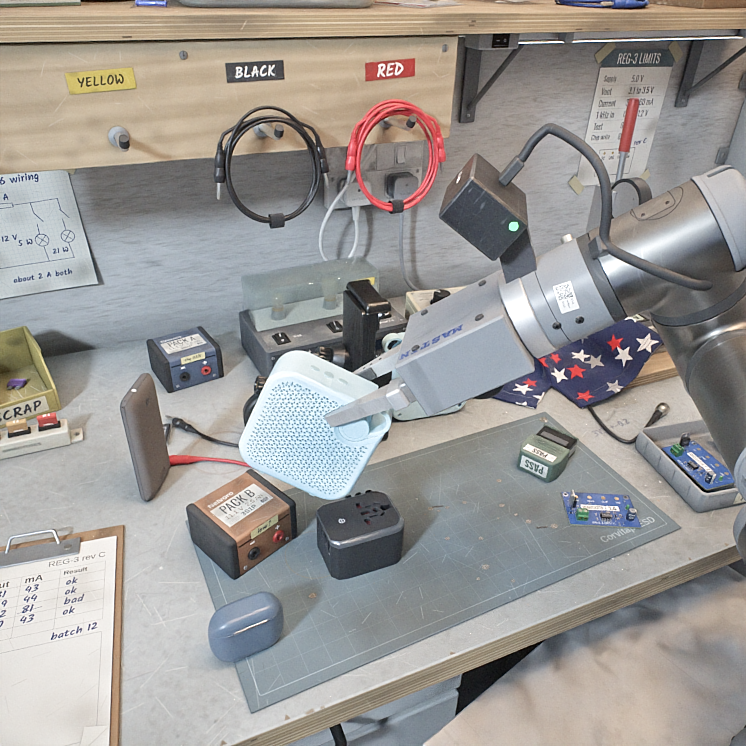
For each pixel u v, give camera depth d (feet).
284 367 1.640
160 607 1.824
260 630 1.648
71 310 2.894
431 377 1.470
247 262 3.112
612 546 2.048
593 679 2.011
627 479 2.323
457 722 1.888
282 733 1.579
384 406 1.547
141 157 2.032
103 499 2.168
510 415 2.624
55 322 2.893
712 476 2.222
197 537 1.957
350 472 1.729
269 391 1.640
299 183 3.015
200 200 2.873
